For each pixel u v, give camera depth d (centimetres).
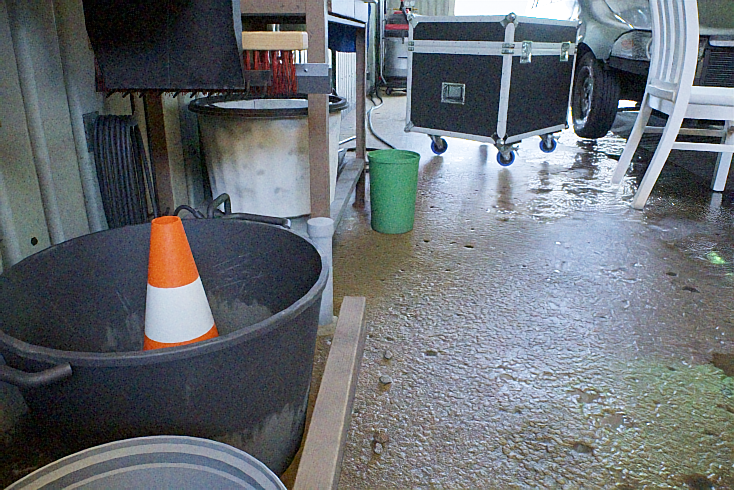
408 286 146.6
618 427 93.2
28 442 87.6
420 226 193.3
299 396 79.4
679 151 336.1
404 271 156.3
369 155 185.7
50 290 86.0
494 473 83.3
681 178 268.0
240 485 50.9
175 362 59.7
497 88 258.3
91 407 61.3
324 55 114.4
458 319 129.7
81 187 100.1
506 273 155.2
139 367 58.7
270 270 99.3
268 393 70.6
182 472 52.9
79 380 59.3
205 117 133.0
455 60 269.6
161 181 128.1
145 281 100.1
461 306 135.9
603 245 177.3
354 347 98.8
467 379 106.7
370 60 664.4
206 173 161.4
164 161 126.3
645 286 147.4
